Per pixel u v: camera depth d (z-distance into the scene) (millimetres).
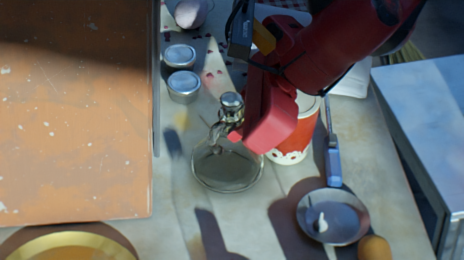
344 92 1803
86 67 1386
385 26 1430
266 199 1612
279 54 1508
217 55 1889
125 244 1535
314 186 1636
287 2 2017
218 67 1862
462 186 1820
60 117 1434
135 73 1401
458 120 1955
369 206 1605
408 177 2900
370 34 1433
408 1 1553
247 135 1491
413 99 1999
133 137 1470
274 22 1522
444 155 1880
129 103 1432
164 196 1613
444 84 2036
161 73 1846
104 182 1517
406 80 2044
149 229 1559
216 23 1965
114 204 1546
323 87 1504
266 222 1575
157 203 1601
